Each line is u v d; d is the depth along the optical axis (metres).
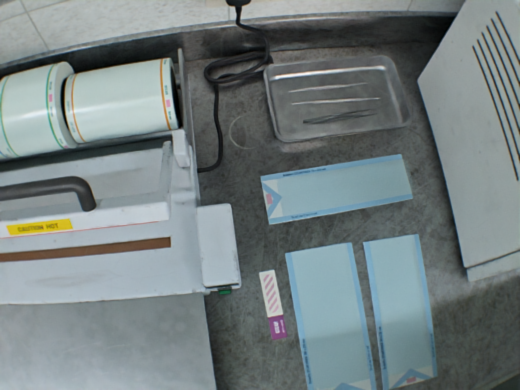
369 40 0.761
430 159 0.711
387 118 0.730
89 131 0.598
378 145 0.716
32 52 0.649
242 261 0.654
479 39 0.513
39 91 0.547
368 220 0.678
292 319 0.630
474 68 0.543
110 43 0.664
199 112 0.726
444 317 0.632
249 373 0.604
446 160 0.673
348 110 0.733
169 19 0.651
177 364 0.533
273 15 0.680
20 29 0.584
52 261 0.568
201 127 0.718
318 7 0.673
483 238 0.576
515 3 0.406
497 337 0.620
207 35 0.691
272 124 0.722
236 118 0.724
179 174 0.611
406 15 0.695
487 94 0.522
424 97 0.721
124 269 0.569
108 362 0.530
